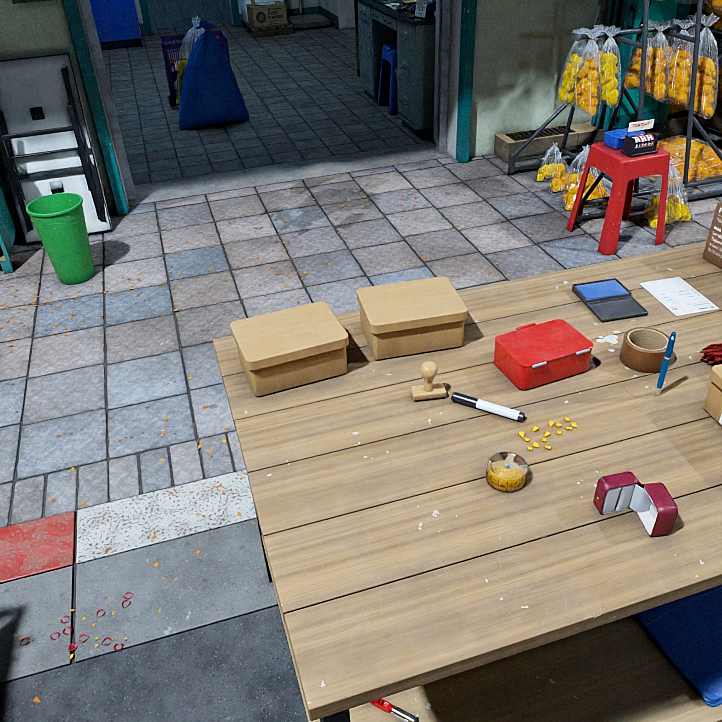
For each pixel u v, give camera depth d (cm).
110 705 164.2
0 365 280.5
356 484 112.7
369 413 127.0
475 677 146.0
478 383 132.9
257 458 118.5
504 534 103.3
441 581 97.1
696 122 362.4
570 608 92.8
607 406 126.1
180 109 519.4
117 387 265.6
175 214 395.8
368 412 127.2
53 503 218.2
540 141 439.9
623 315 149.8
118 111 569.0
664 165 322.6
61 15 340.5
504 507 107.6
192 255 353.1
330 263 340.7
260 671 169.9
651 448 116.9
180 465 229.8
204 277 333.8
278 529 105.7
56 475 228.3
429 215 381.7
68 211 310.8
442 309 137.9
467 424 123.6
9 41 339.8
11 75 345.3
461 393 130.7
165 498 217.7
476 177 423.9
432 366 125.5
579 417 124.0
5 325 305.3
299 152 471.5
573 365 131.7
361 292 144.5
